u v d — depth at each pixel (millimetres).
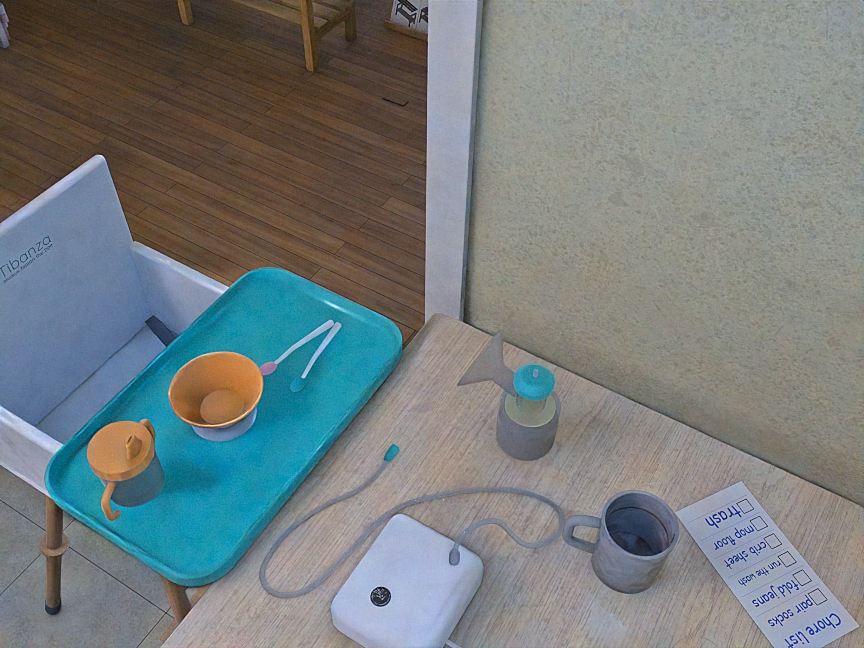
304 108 2810
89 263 1275
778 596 968
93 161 1209
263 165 2617
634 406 1139
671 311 1060
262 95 2855
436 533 957
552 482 1062
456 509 1036
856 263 880
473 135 1038
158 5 3224
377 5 3243
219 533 1003
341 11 2944
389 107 2819
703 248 971
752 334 1015
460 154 1057
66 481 1046
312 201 2512
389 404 1136
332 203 2507
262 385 1074
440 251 1198
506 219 1108
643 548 999
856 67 754
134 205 2492
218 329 1207
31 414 1298
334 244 2395
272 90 2874
